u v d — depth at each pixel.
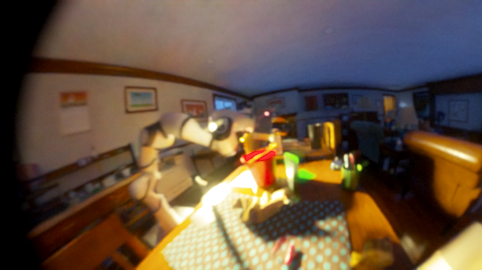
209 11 0.445
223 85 2.630
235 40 1.053
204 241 0.226
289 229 0.279
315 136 0.835
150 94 0.886
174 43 0.611
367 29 0.777
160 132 0.306
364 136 1.881
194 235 0.240
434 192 0.441
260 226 0.299
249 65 1.924
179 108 1.539
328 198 0.385
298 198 0.418
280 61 1.975
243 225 0.303
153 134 0.279
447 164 0.309
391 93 3.861
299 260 0.183
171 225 0.396
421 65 1.025
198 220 0.307
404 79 2.157
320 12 0.669
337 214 0.297
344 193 0.389
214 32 0.766
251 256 0.199
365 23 0.678
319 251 0.196
